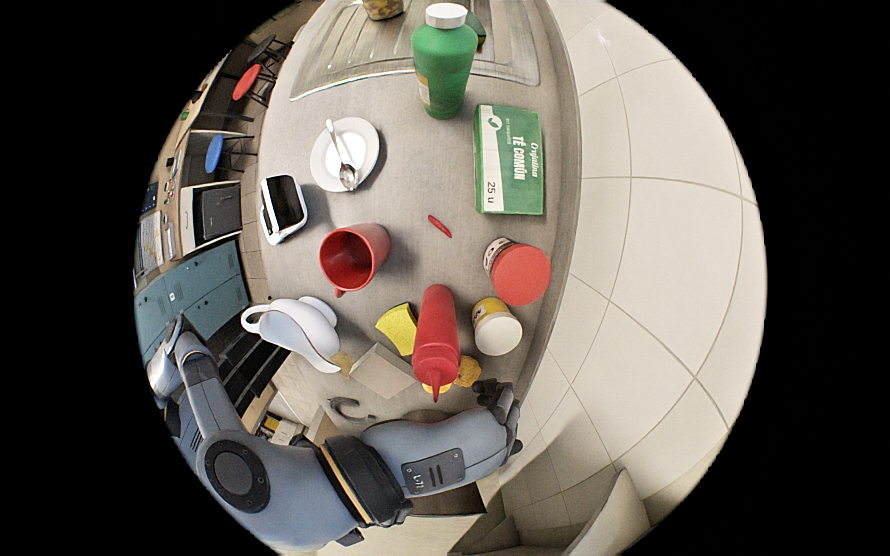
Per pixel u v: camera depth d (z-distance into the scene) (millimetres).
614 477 86
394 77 196
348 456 66
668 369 89
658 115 60
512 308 361
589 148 194
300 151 229
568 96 187
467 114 233
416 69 122
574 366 249
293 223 214
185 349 62
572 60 134
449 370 185
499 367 419
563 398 260
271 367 535
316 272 316
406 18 124
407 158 258
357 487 52
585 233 239
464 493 250
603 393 175
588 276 236
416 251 313
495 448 106
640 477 56
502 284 237
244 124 634
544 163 265
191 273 496
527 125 184
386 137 242
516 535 191
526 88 210
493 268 240
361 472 60
